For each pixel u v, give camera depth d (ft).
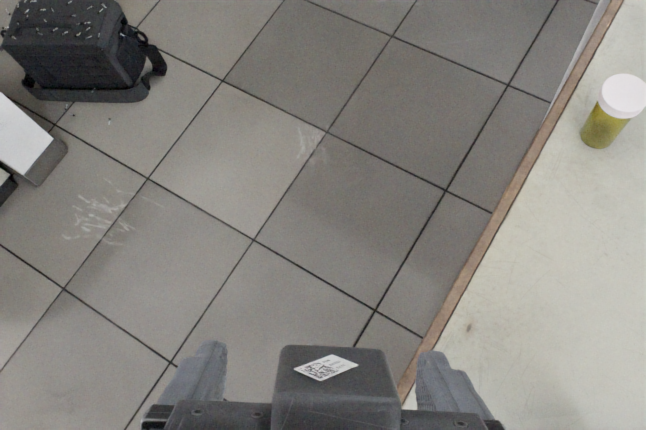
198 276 4.524
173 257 4.608
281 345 4.250
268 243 4.562
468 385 0.737
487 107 4.795
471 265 1.727
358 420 0.459
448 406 0.681
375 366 0.522
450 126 4.767
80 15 4.712
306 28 5.311
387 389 0.476
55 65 4.881
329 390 0.468
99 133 5.133
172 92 5.212
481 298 1.688
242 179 4.801
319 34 5.269
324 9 5.370
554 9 5.084
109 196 4.883
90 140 5.116
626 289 1.651
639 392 1.548
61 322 4.509
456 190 4.552
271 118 4.992
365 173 4.696
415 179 4.626
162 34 5.474
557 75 4.834
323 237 4.529
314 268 4.442
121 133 5.107
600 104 1.639
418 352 1.650
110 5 4.765
